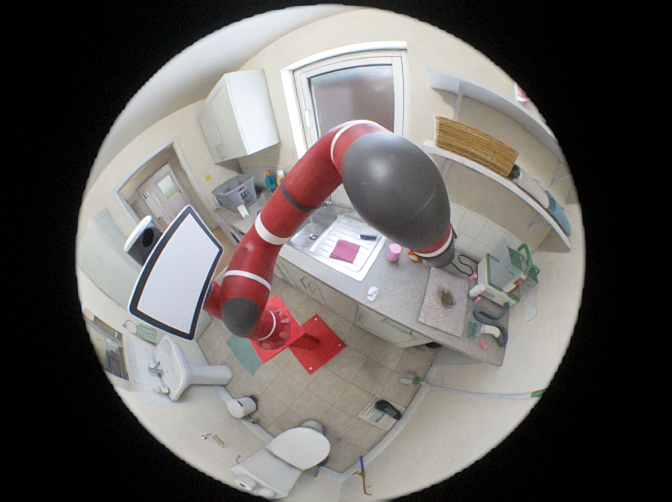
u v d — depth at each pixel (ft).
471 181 1.500
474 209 1.751
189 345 3.678
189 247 0.736
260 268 1.135
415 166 0.297
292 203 0.894
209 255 0.936
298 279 4.206
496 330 1.148
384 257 2.611
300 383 3.512
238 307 0.905
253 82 1.461
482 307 1.592
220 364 3.779
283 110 2.288
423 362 3.415
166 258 0.539
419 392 2.715
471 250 2.243
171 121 1.542
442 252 0.669
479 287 1.629
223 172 4.589
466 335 1.485
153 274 0.432
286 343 1.748
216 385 2.966
